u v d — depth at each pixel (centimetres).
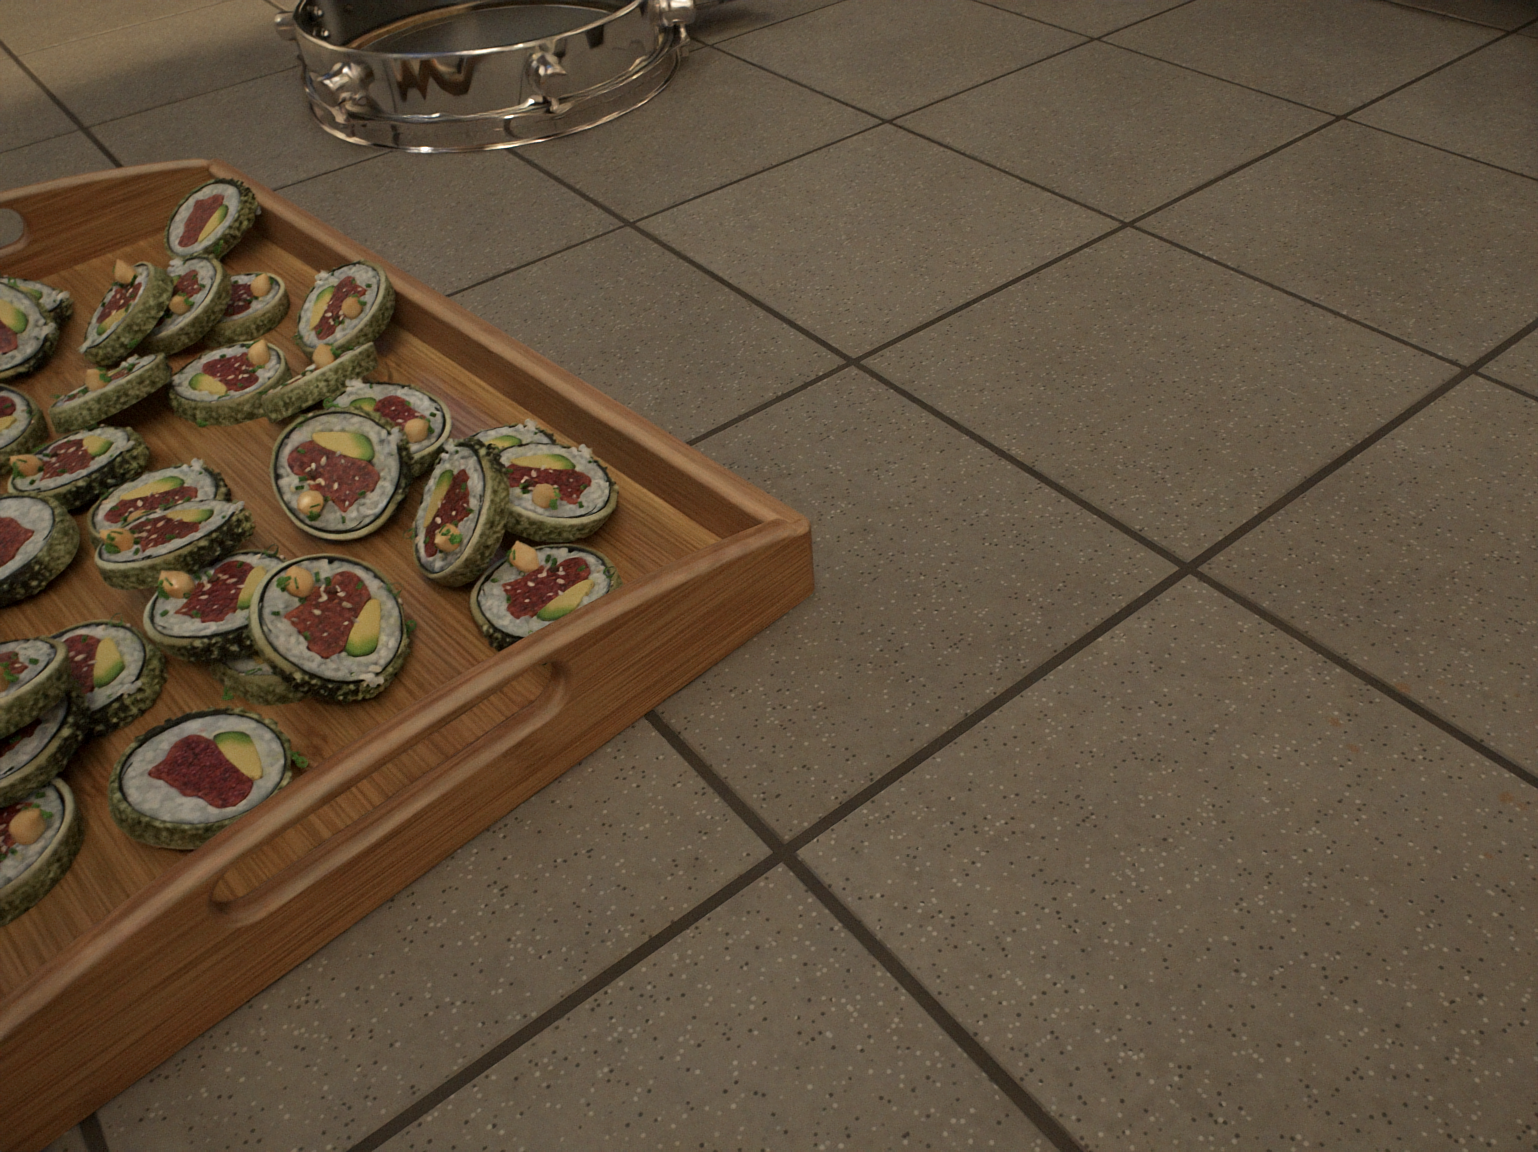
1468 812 39.2
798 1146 32.7
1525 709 42.1
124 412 58.5
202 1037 35.9
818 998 35.8
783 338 62.1
